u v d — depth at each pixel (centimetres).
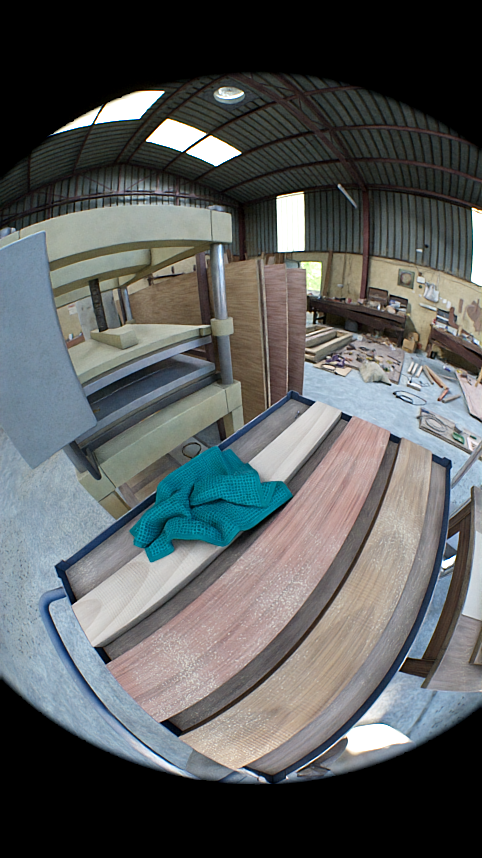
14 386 14.4
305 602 22.9
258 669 14.4
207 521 30.7
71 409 23.9
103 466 49.8
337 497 34.5
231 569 25.3
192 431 75.2
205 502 34.2
